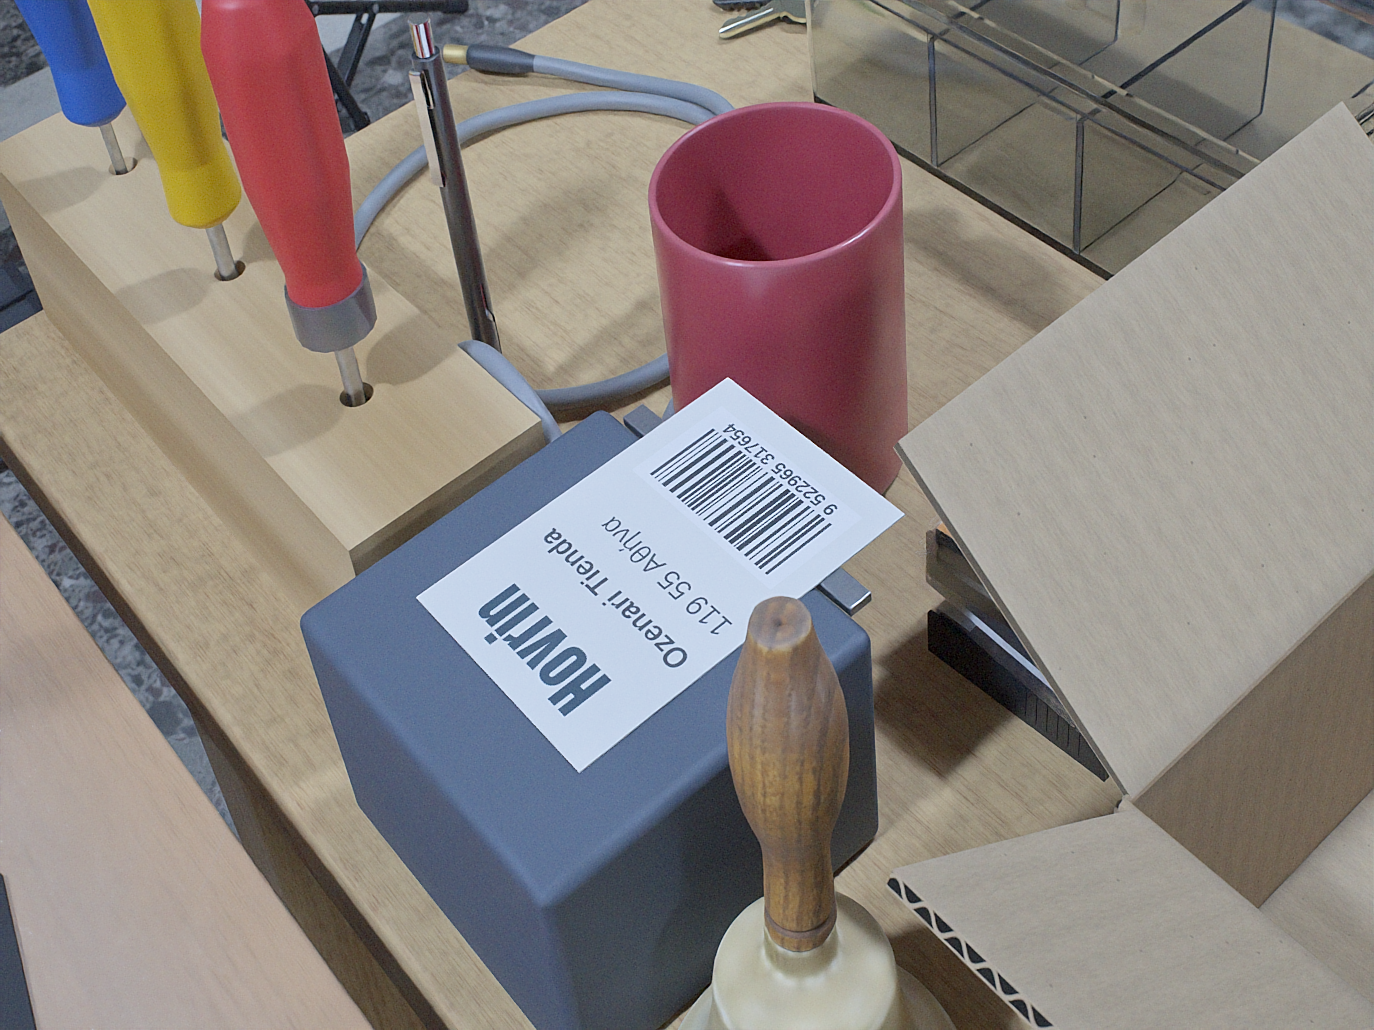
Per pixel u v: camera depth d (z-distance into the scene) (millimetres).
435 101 560
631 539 490
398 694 463
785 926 396
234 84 472
